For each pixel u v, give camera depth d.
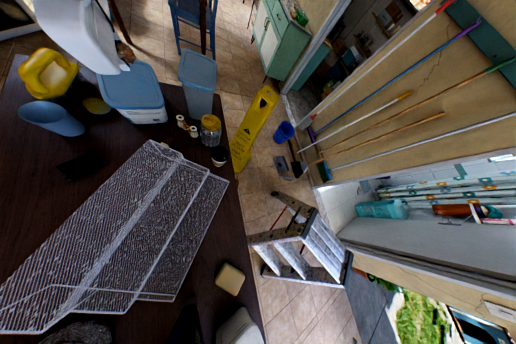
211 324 0.340
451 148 0.765
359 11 2.507
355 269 1.628
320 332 1.202
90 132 0.345
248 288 0.410
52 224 0.268
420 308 2.184
